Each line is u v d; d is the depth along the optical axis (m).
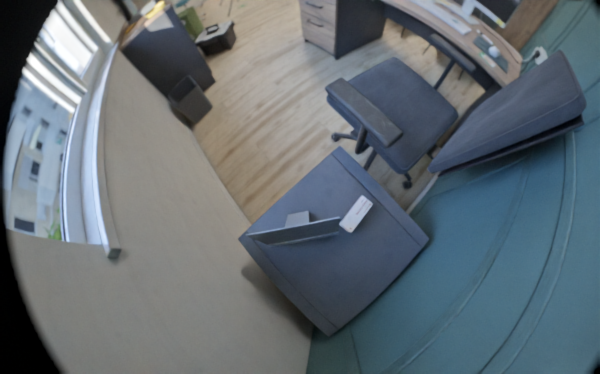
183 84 1.084
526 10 0.476
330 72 1.373
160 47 0.724
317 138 1.227
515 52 0.597
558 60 0.120
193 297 0.303
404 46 1.490
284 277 0.477
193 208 0.600
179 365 0.138
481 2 0.469
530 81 0.212
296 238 0.467
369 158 1.070
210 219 0.672
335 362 0.336
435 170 0.495
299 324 0.595
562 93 0.098
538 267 0.131
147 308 0.173
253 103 1.307
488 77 0.913
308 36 1.339
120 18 0.495
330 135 1.232
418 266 0.480
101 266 0.128
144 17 0.543
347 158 0.555
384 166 1.181
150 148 0.521
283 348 0.399
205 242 0.522
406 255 0.488
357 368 0.264
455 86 1.375
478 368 0.101
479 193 0.467
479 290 0.219
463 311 0.213
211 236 0.586
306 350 0.466
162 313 0.196
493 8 0.434
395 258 0.487
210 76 1.293
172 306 0.230
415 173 1.170
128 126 0.414
